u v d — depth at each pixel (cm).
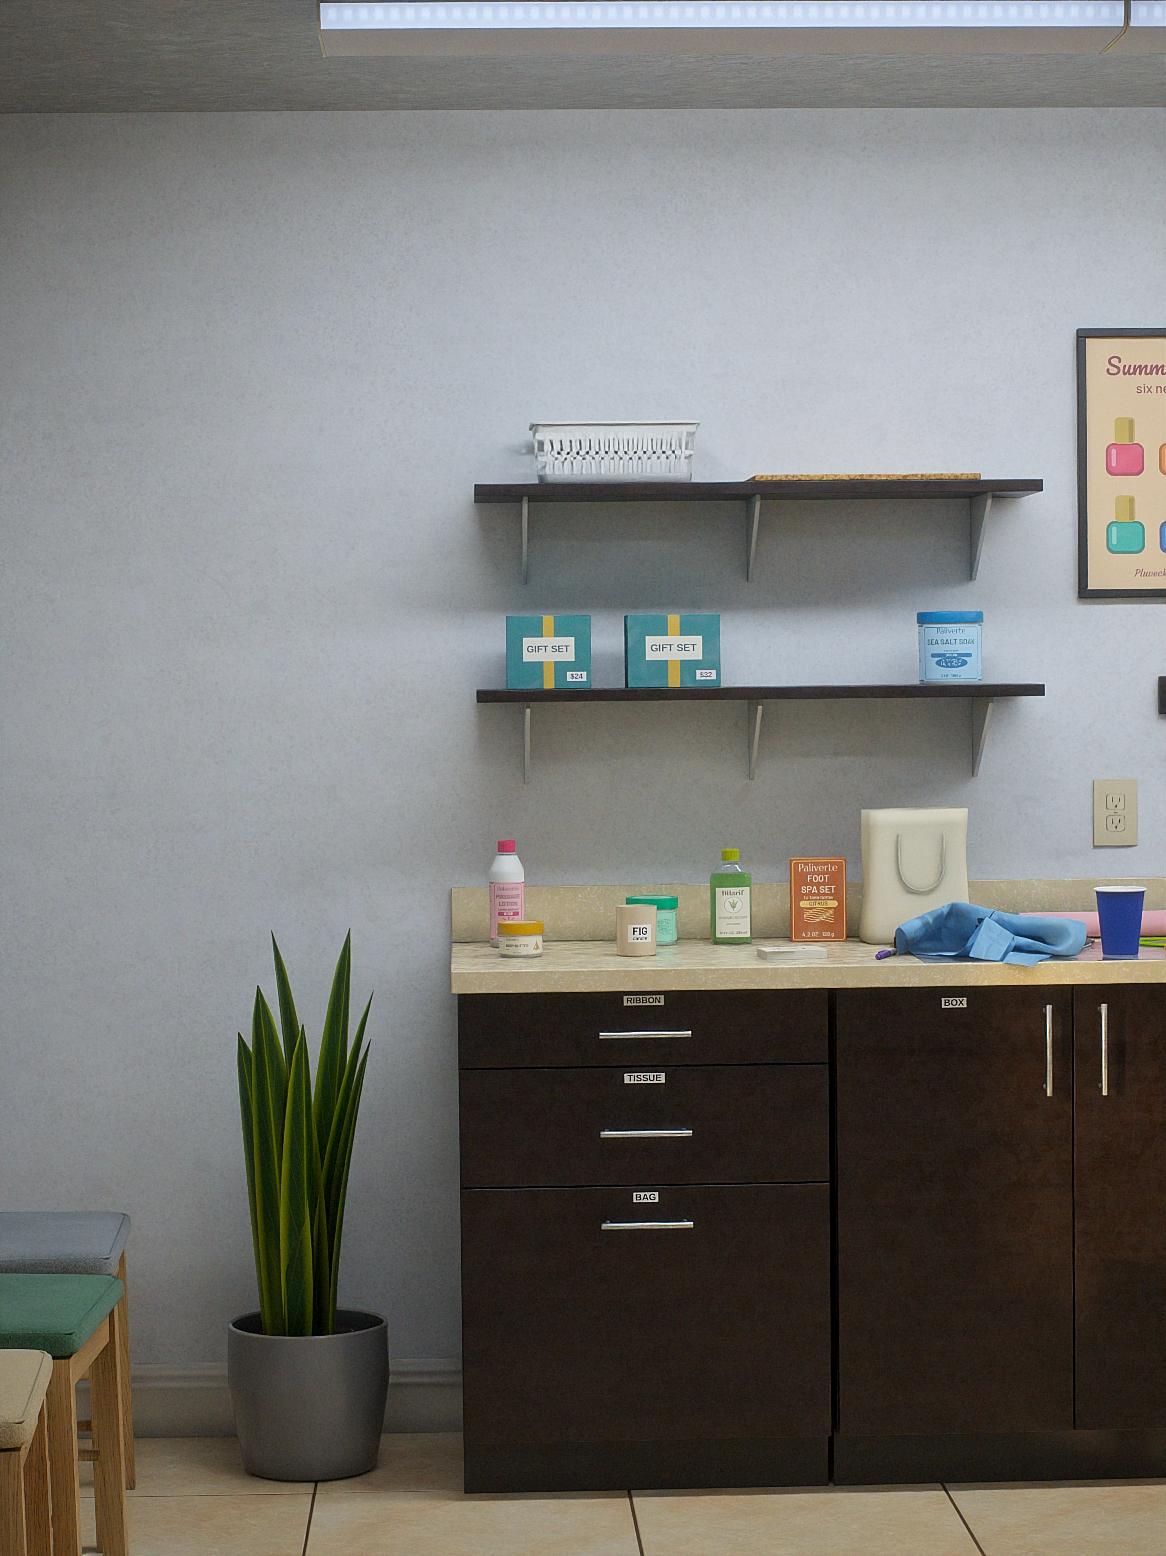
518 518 608.4
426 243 606.1
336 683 608.2
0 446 604.4
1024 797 613.7
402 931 610.2
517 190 606.4
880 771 612.5
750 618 610.7
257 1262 588.0
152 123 603.5
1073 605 612.9
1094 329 609.6
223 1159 610.4
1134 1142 561.9
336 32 500.7
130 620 606.4
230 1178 610.5
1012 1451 570.0
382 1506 558.7
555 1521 547.7
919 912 594.6
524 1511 554.4
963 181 609.4
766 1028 558.8
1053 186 610.1
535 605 609.1
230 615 607.0
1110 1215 562.1
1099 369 611.0
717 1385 560.6
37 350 604.1
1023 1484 568.3
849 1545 530.5
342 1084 582.1
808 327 609.3
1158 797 614.7
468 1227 558.1
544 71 567.0
